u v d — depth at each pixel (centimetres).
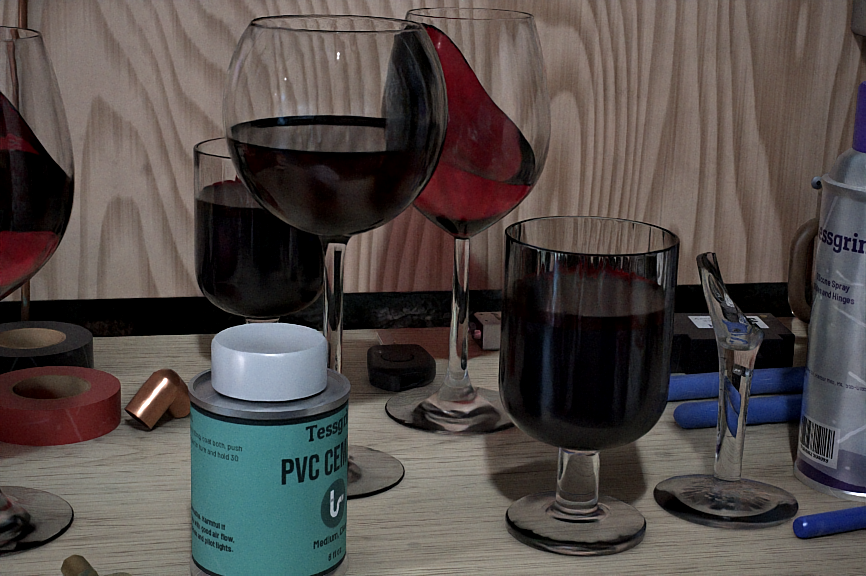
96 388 80.8
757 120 102.6
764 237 104.9
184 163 95.6
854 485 73.9
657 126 101.3
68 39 92.3
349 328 107.7
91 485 73.0
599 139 100.7
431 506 71.8
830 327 73.2
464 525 69.9
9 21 91.4
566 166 100.7
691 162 102.4
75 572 61.9
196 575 63.4
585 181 101.3
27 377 82.1
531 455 78.6
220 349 61.3
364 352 94.6
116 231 95.9
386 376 86.7
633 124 100.9
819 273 73.8
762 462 78.6
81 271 96.1
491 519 70.6
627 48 99.5
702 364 91.2
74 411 77.9
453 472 76.0
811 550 68.4
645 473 76.7
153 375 80.2
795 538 69.6
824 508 73.0
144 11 92.8
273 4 94.2
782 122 103.0
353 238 99.1
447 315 109.0
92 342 89.5
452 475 75.6
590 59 99.2
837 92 103.2
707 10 99.9
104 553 65.9
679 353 92.0
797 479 76.5
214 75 94.6
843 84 103.2
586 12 98.3
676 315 95.6
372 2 95.4
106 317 105.3
